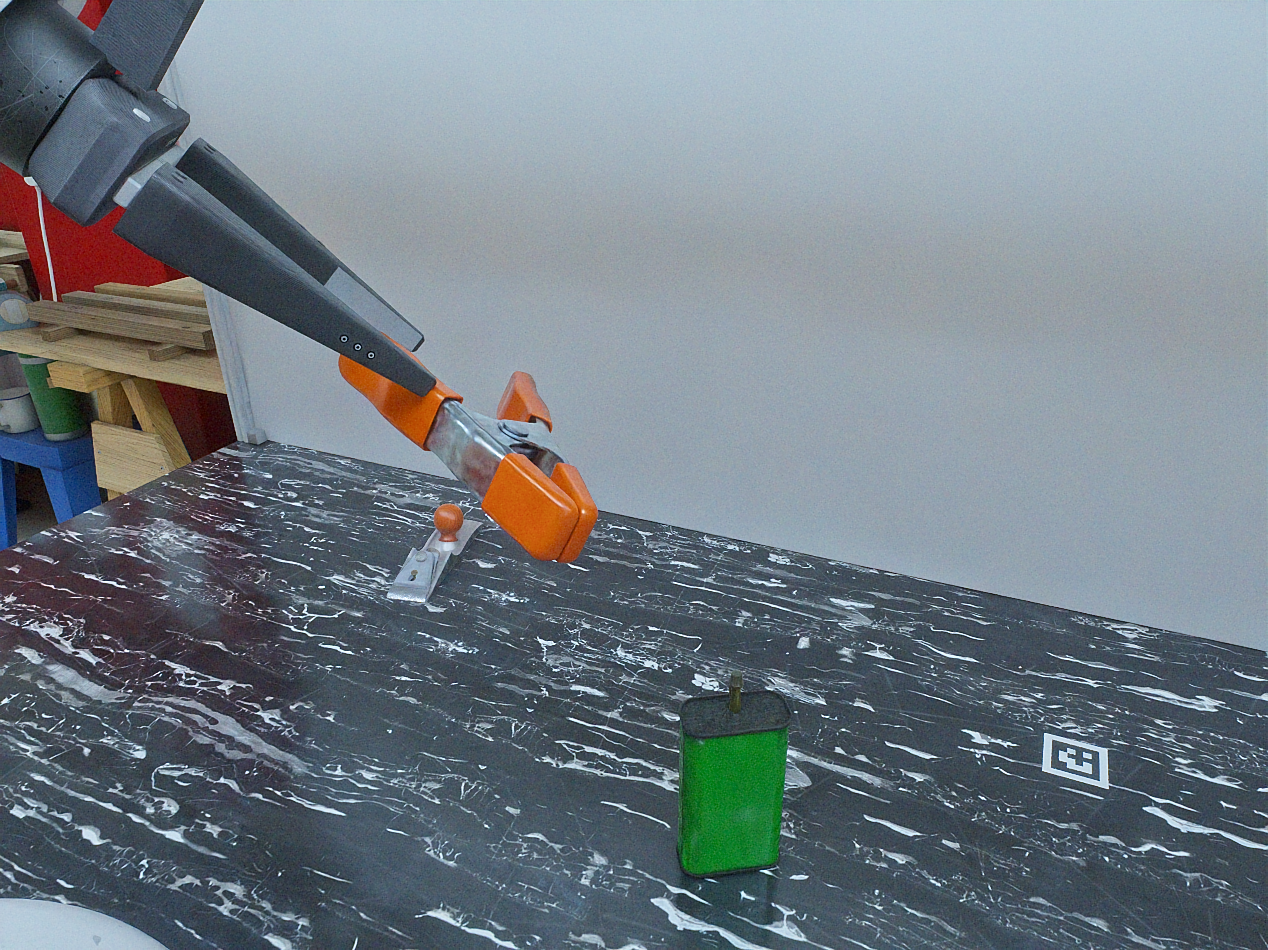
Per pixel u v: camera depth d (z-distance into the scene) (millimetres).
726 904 568
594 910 565
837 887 578
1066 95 691
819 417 889
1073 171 709
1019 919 556
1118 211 707
